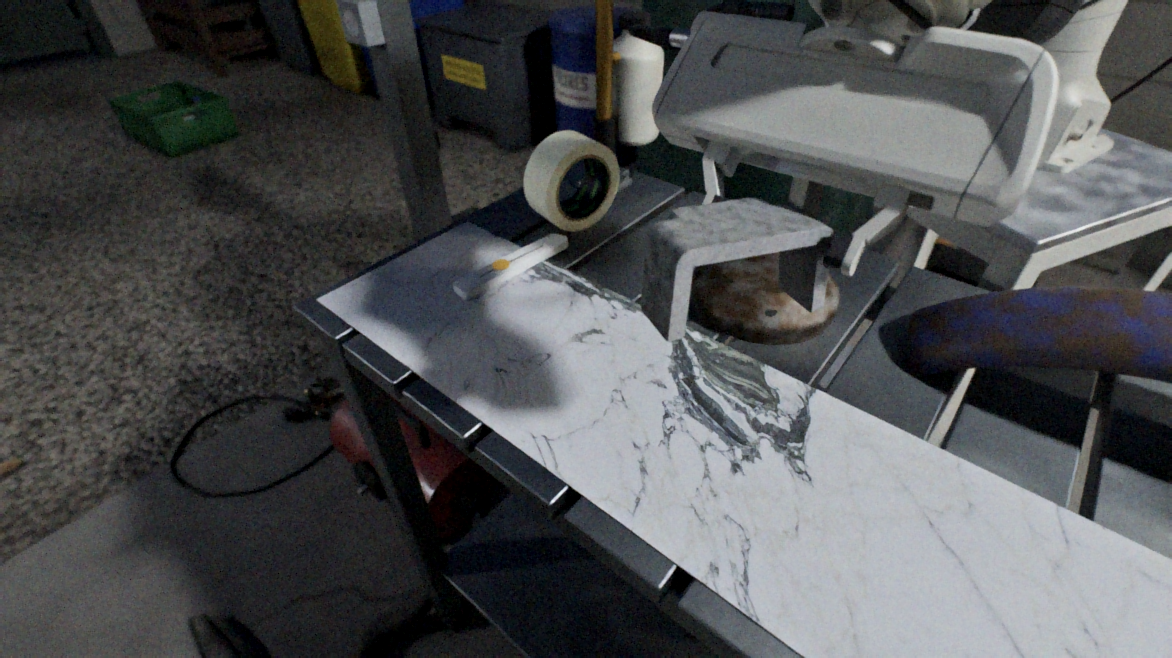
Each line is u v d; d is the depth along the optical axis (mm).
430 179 1467
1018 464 452
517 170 2665
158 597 1160
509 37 2495
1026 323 470
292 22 3558
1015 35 369
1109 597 370
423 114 1375
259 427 1498
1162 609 364
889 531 408
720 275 583
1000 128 262
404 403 585
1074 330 447
